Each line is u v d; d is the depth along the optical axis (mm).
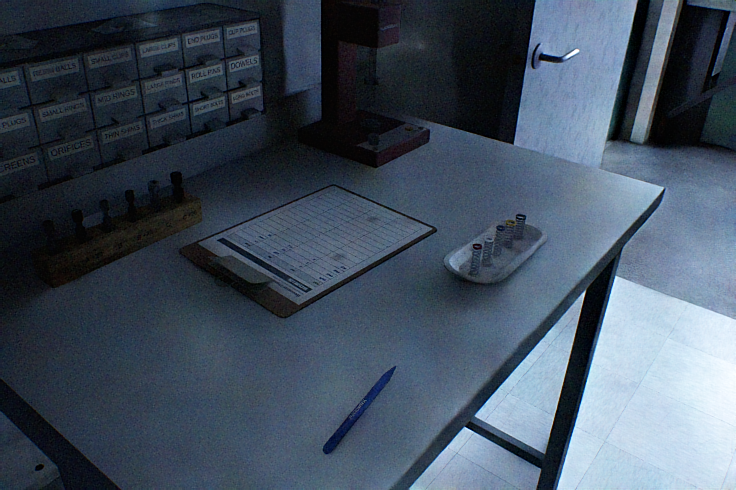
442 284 860
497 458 1746
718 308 2388
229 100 997
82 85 798
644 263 2653
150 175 1060
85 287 829
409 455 607
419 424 642
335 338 755
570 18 1652
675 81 3777
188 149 1105
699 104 4574
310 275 863
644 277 2560
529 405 1925
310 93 1305
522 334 772
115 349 726
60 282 828
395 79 1565
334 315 794
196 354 723
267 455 602
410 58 1585
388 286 852
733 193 3279
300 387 682
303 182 1124
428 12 1580
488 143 1312
